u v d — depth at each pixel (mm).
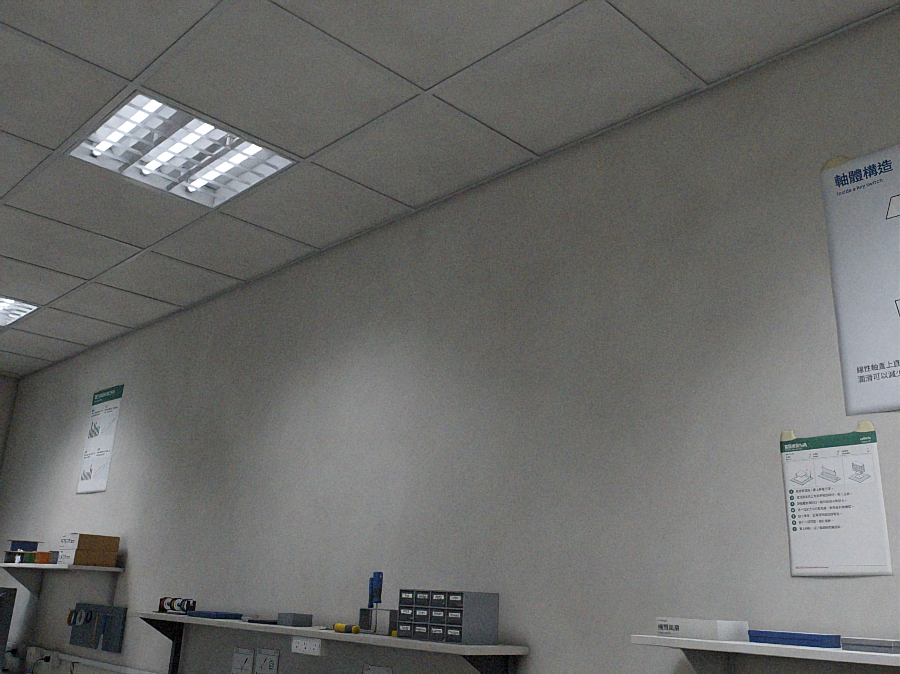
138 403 4591
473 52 2248
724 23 2088
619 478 2247
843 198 1983
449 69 2325
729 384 2081
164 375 4438
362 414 3124
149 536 4122
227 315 4087
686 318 2216
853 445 1832
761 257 2101
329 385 3323
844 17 2046
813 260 2001
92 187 3134
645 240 2374
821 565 1818
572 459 2374
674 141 2383
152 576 4002
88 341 5163
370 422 3078
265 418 3609
